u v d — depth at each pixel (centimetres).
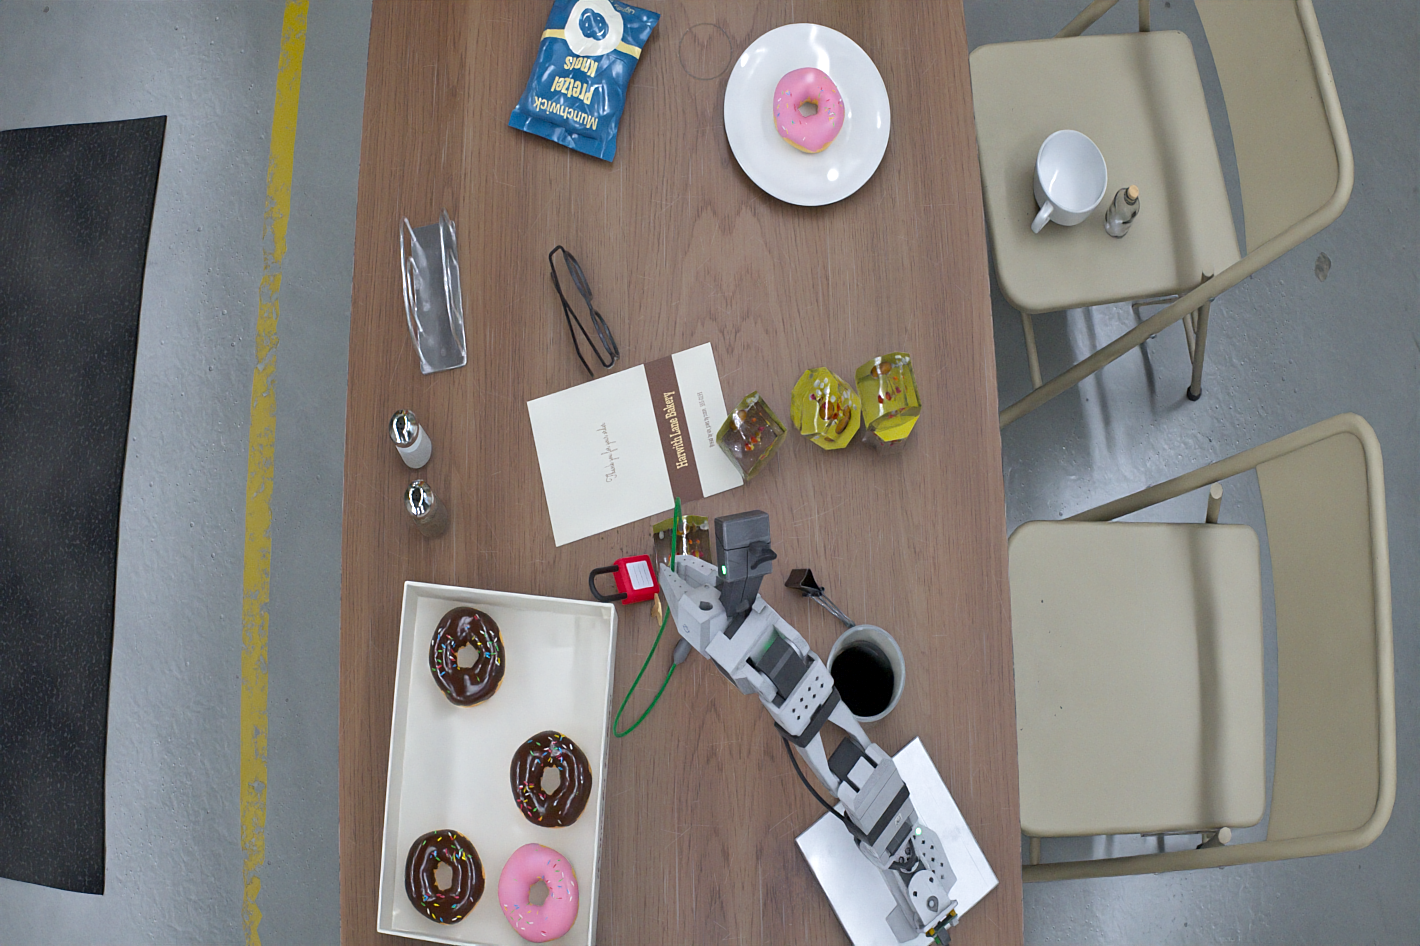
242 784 219.8
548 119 161.7
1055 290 191.5
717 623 119.8
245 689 223.3
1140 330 193.7
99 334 236.4
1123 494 231.1
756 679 116.2
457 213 161.9
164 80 248.2
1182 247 193.2
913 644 151.2
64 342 236.1
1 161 244.5
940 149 163.9
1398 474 232.0
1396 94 249.2
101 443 231.9
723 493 154.7
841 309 159.4
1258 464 169.3
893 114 164.8
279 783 220.0
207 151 244.7
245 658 224.4
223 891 215.9
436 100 165.1
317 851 217.7
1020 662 180.3
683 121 164.4
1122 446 232.9
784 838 146.7
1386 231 242.5
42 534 228.2
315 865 217.2
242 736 221.6
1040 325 237.5
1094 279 191.9
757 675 116.4
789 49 165.4
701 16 167.6
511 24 167.4
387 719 149.1
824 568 153.0
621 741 148.8
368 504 154.3
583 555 153.2
